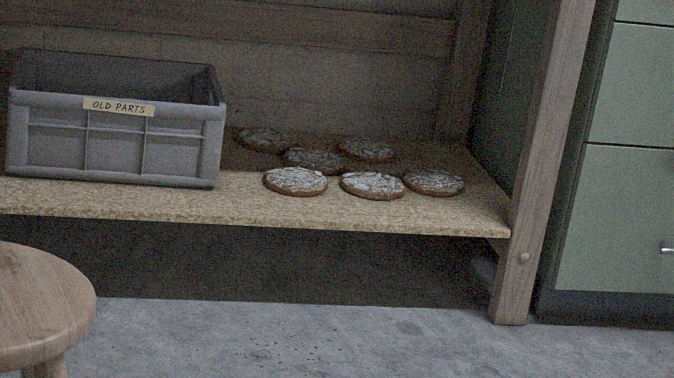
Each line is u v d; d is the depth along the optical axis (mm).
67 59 2604
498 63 2893
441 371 2345
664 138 2452
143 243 2690
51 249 2598
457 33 2874
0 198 2281
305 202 2474
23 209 2268
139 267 2578
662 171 2479
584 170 2443
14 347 1316
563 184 2510
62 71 2611
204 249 2706
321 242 2830
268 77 2896
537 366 2418
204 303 2468
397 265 2771
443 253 2870
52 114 2356
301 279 2634
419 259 2818
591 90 2410
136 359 2228
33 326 1364
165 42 2816
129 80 2642
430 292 2664
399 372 2319
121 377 2164
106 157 2406
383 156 2752
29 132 2362
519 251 2505
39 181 2382
